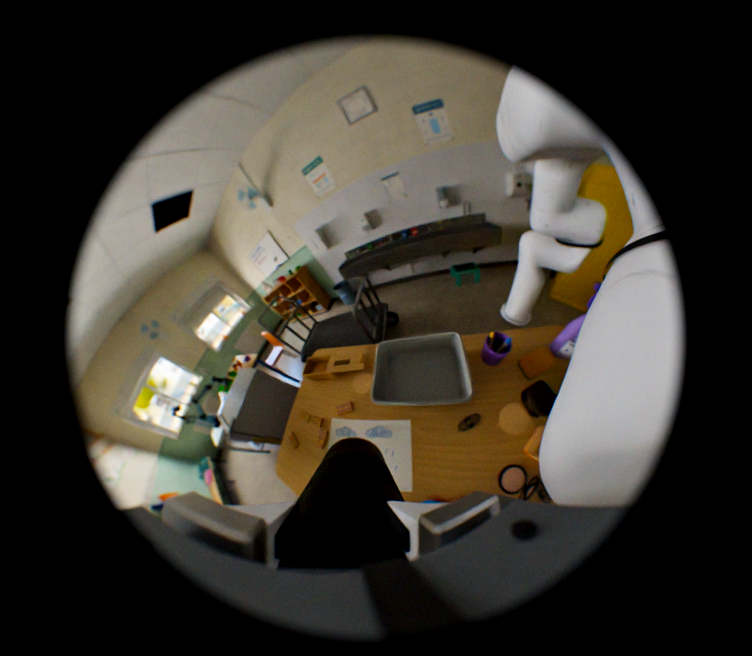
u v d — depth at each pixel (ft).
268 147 1.690
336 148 2.177
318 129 1.529
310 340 5.345
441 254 5.179
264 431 1.964
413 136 1.708
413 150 2.105
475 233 3.101
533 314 2.928
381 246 5.128
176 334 3.818
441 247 3.829
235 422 1.531
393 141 1.936
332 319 5.566
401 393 1.356
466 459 0.760
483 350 1.112
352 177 3.095
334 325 5.216
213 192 2.152
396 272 6.448
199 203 1.992
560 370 0.696
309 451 1.299
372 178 3.098
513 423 0.631
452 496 0.615
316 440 1.367
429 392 1.242
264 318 9.971
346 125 1.505
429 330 4.423
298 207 4.030
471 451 0.781
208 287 5.631
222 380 3.001
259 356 9.269
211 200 2.429
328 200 3.853
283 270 7.021
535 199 0.322
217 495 1.853
